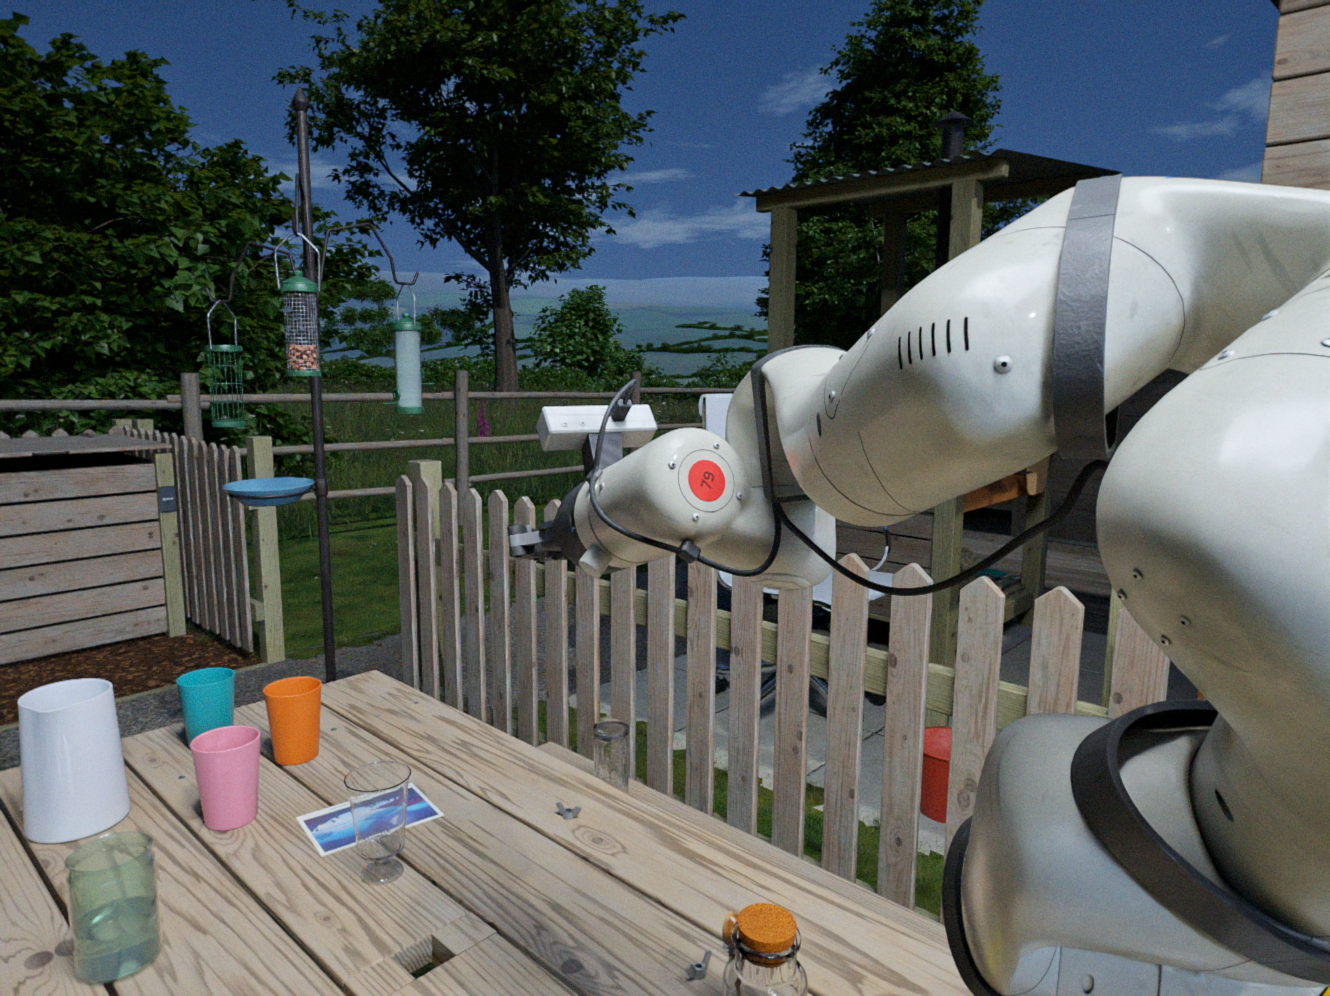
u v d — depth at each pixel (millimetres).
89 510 3697
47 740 966
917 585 1472
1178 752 335
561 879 930
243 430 7328
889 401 325
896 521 423
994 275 302
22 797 1000
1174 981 382
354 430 14378
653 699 1951
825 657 1640
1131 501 223
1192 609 212
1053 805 331
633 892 908
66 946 816
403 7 18420
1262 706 213
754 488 547
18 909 870
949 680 1470
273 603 3621
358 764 1193
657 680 1936
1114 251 304
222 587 3748
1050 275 299
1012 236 318
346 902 886
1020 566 5594
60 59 5784
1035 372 291
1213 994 377
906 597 1488
